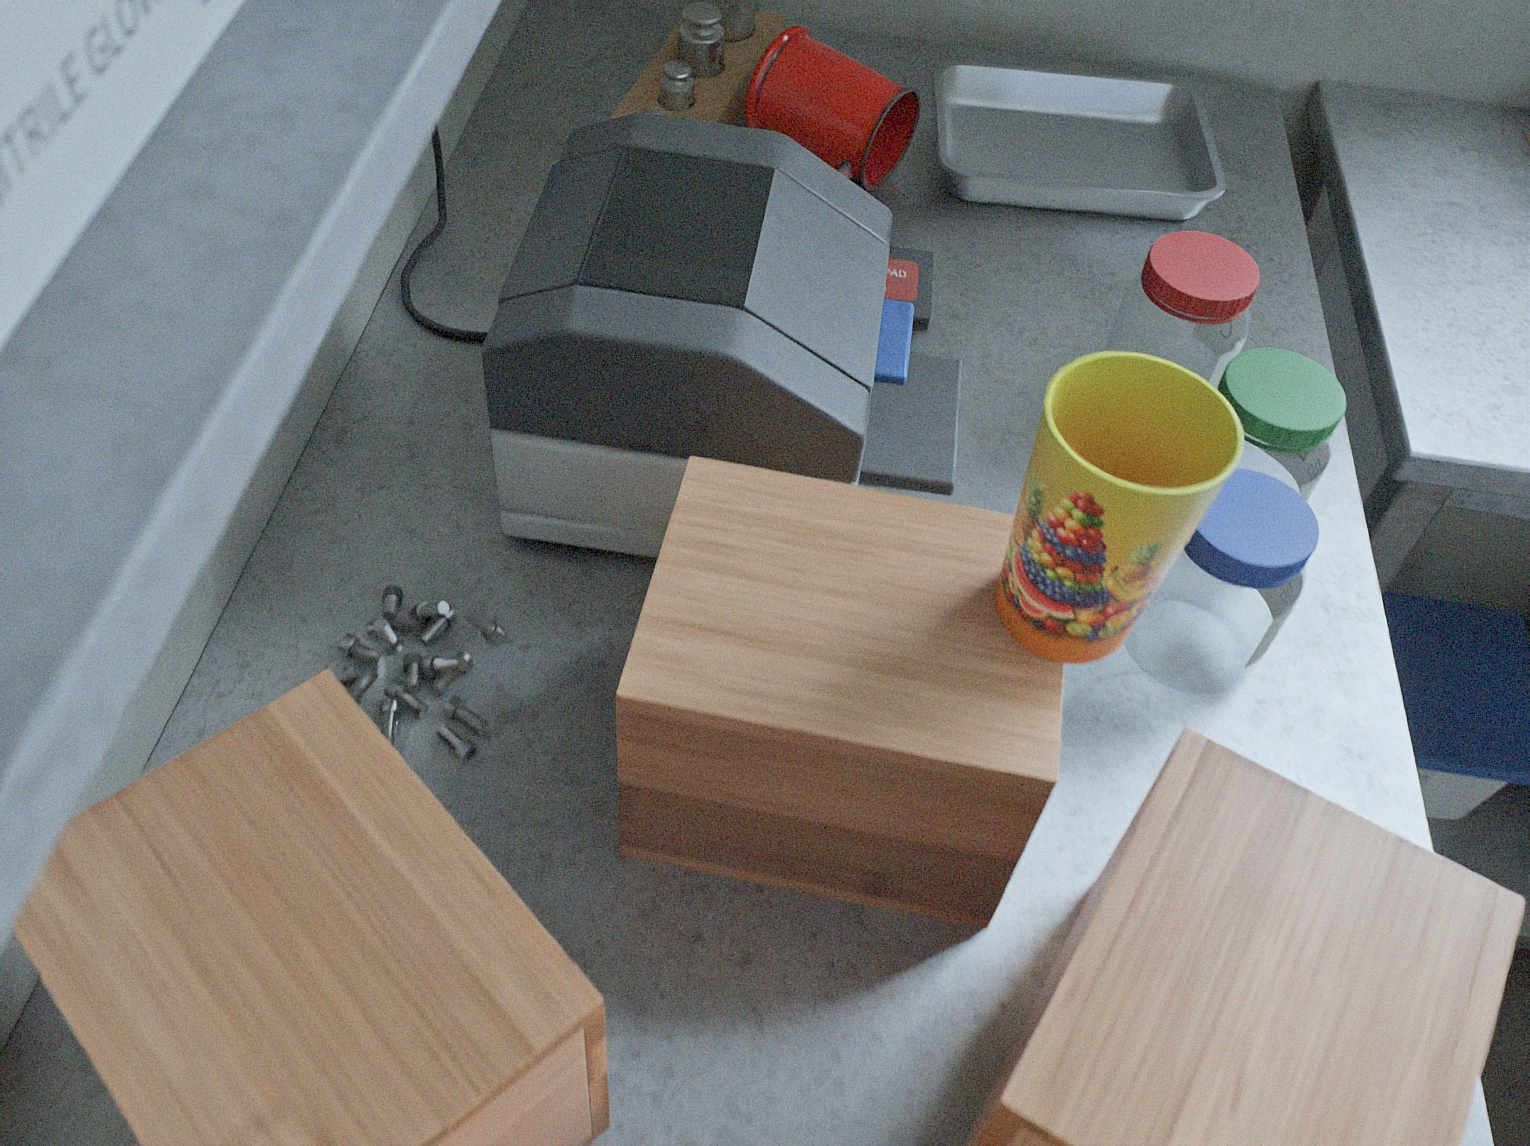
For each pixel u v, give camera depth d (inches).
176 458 9.53
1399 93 49.34
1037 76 45.88
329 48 13.03
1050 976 25.21
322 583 31.52
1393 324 40.67
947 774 23.10
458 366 36.51
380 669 30.11
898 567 25.38
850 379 29.05
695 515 25.84
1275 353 32.26
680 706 23.04
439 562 32.17
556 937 26.43
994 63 48.60
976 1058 25.52
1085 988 20.35
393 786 21.66
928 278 39.42
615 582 32.18
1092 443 23.58
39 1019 24.71
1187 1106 19.33
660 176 31.94
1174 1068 19.67
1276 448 31.20
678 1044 25.27
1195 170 44.16
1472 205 45.05
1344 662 32.25
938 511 26.37
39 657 8.40
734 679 23.48
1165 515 20.70
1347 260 43.84
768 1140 24.29
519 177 42.14
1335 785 30.01
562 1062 20.12
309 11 13.43
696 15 42.95
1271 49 49.06
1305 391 31.46
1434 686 59.16
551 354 27.70
